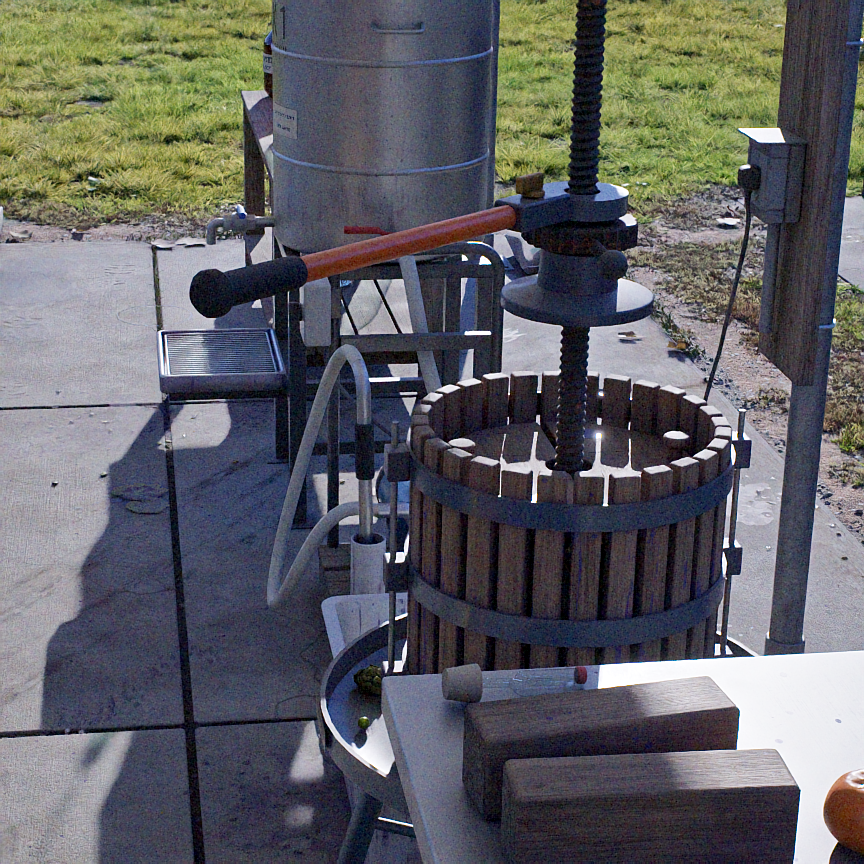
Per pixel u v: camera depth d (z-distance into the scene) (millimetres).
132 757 3149
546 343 5394
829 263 3120
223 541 4009
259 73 9525
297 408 4008
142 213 6760
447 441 2241
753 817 1304
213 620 3647
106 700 3334
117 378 5018
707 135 8196
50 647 3524
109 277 5960
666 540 2023
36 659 3477
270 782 3082
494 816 1379
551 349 5341
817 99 2967
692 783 1302
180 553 3957
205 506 4190
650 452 2203
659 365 5222
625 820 1292
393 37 3757
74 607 3689
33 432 4615
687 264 6245
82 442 4556
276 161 4002
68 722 3257
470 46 3852
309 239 3948
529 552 2024
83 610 3677
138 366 5118
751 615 3718
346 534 4058
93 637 3567
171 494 4266
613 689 1430
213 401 4865
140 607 3695
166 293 5801
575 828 1290
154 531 4052
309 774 3109
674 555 2040
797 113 3058
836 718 1540
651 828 1297
